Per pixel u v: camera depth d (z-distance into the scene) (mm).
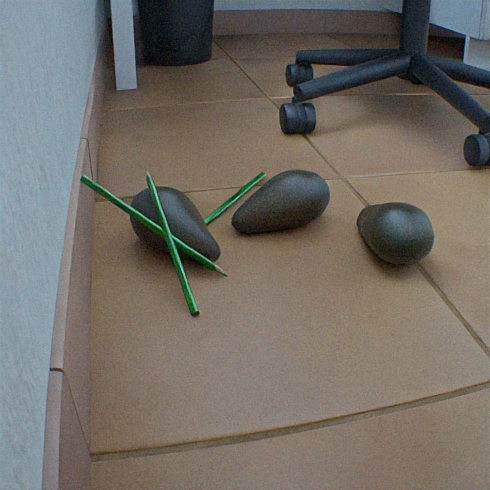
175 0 1245
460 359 433
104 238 605
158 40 1308
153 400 399
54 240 387
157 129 918
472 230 622
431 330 467
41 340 296
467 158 793
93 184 528
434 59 943
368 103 1062
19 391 229
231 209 663
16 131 283
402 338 459
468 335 459
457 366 426
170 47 1312
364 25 1822
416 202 683
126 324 476
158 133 900
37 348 282
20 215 279
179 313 491
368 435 368
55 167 423
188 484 334
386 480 334
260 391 408
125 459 351
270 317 486
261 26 1755
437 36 1899
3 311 223
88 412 379
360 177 753
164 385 413
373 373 423
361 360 436
